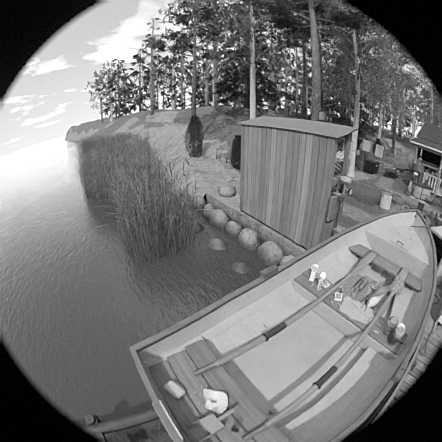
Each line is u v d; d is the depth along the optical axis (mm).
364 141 7282
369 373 1068
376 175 8538
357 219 4396
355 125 6999
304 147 2896
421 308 1336
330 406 922
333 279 2086
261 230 4198
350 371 1135
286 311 1764
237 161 7342
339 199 2870
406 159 7185
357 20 3430
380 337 1237
